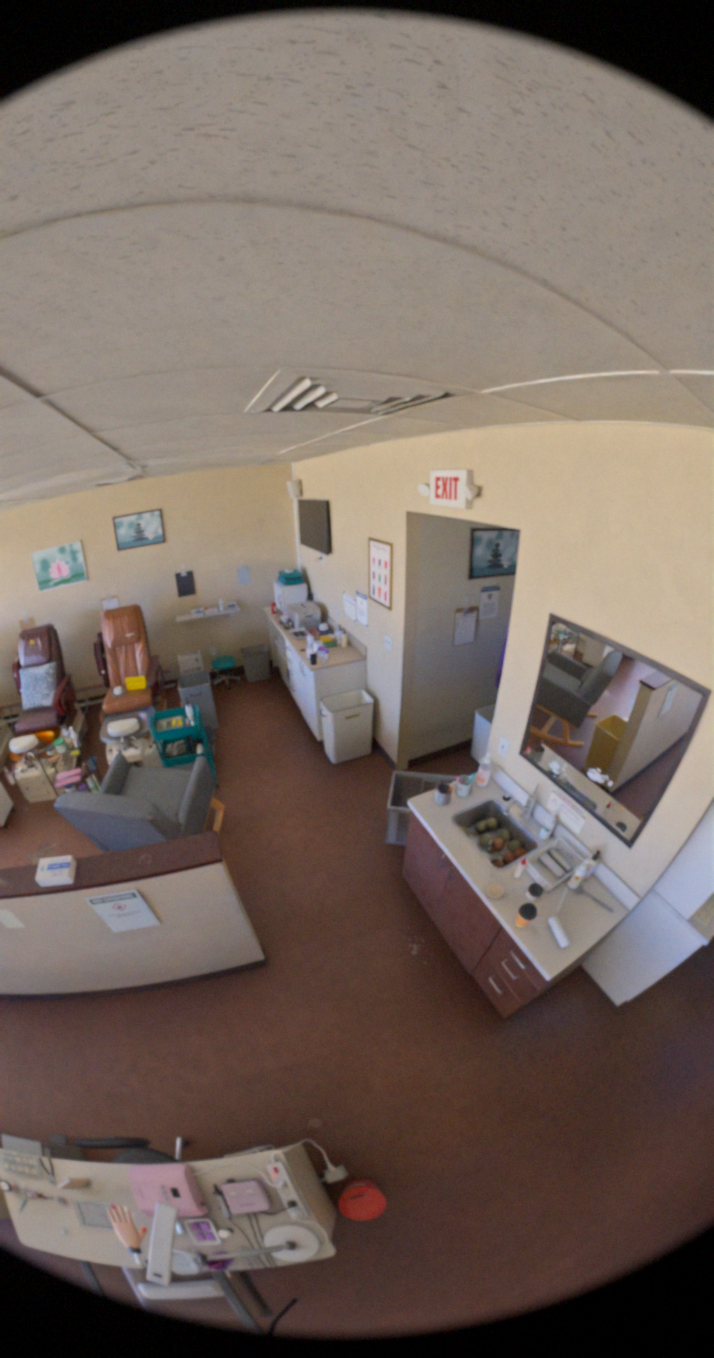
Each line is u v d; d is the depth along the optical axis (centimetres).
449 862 177.1
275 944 204.1
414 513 248.3
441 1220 46.4
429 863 198.5
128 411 92.0
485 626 315.9
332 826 293.9
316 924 217.6
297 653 374.4
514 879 152.5
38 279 19.3
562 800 165.0
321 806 313.7
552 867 151.0
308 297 40.7
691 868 108.7
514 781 197.1
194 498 417.8
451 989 171.9
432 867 195.8
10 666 399.5
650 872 116.9
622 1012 131.8
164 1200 31.6
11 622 380.5
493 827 195.1
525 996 125.7
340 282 36.4
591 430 109.7
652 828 117.1
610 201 10.5
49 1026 126.5
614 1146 58.2
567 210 14.3
